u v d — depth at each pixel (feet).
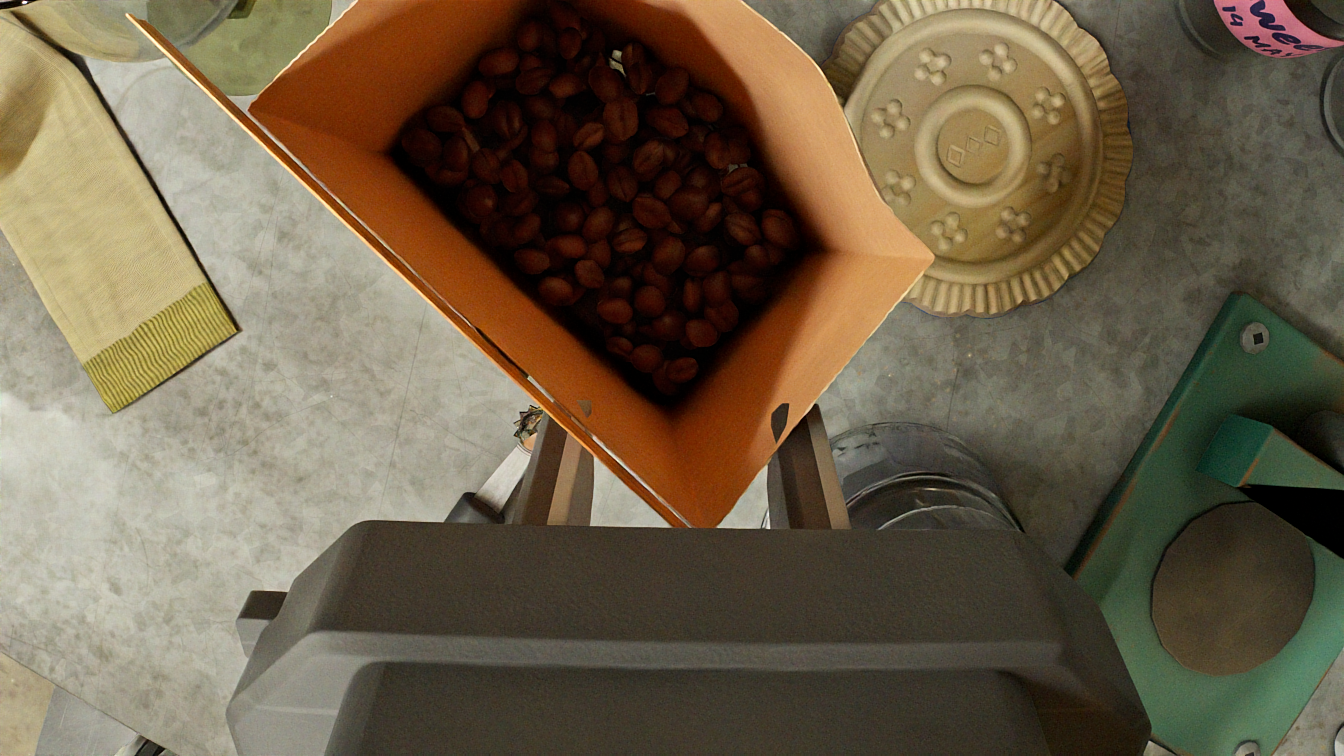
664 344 1.010
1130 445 1.464
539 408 1.379
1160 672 1.466
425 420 1.411
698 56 0.883
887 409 1.440
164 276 1.363
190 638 1.431
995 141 1.395
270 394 1.397
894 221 0.651
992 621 0.417
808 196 0.894
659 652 0.407
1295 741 1.535
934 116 1.375
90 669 1.430
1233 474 1.329
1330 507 1.318
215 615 1.429
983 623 0.416
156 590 1.421
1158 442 1.426
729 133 0.959
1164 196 1.424
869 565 0.448
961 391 1.442
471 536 0.462
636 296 0.944
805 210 0.935
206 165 1.358
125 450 1.396
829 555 0.453
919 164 1.392
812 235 0.966
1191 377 1.423
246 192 1.365
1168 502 1.435
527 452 1.385
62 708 3.708
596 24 0.991
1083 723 0.420
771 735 0.378
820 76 0.660
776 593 0.432
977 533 0.466
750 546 0.459
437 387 1.407
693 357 1.016
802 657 0.406
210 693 1.442
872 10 1.371
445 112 0.916
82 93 1.328
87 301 1.358
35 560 1.408
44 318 1.370
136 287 1.362
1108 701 0.416
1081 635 0.428
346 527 1.423
